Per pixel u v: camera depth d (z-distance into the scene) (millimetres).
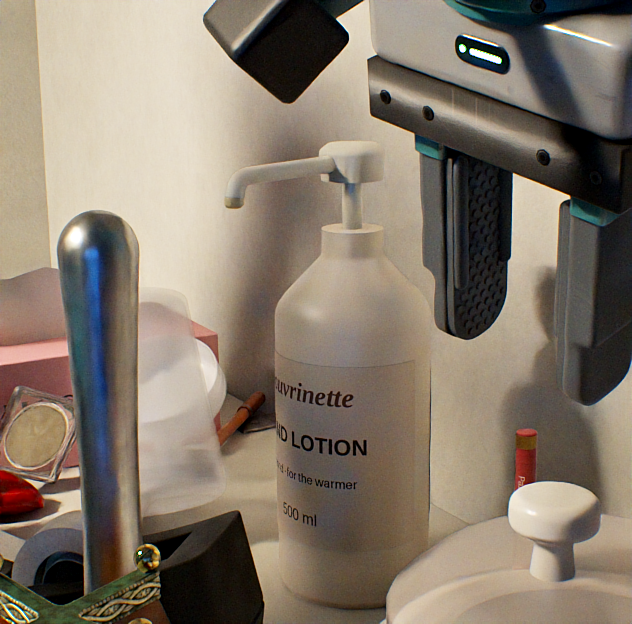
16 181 1219
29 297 792
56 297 794
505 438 653
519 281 627
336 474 555
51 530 508
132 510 406
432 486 717
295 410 559
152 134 996
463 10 337
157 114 983
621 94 316
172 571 478
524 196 616
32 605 347
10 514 681
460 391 682
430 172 398
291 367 556
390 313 544
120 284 385
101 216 385
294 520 573
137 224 1046
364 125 731
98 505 401
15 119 1206
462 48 348
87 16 1084
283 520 582
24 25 1194
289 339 555
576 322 378
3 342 778
